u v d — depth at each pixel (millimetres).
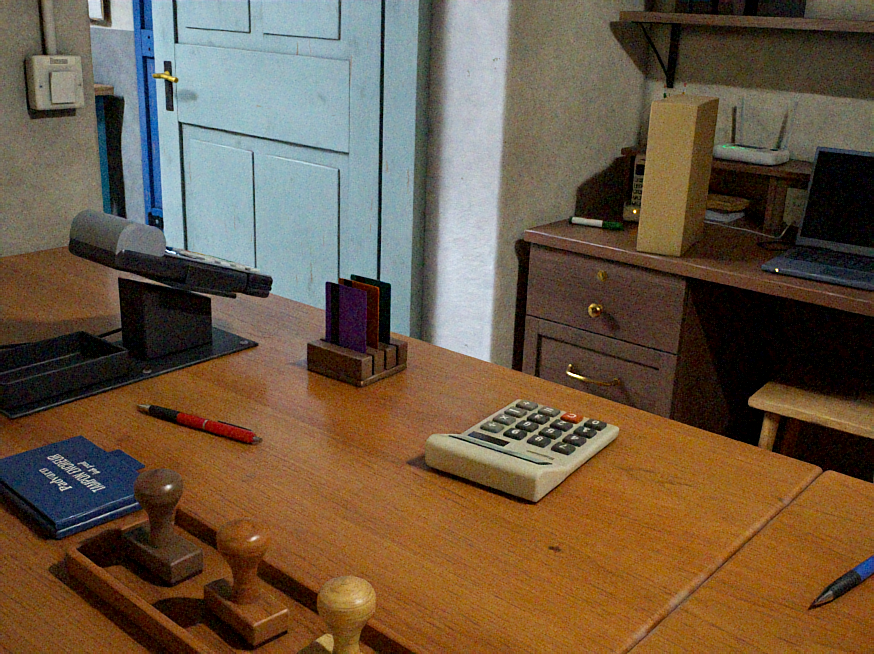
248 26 2824
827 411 2149
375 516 731
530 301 2446
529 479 750
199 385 960
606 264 2280
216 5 2900
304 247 2867
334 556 677
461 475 787
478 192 2420
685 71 2702
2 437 835
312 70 2673
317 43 2655
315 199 2789
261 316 1169
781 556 698
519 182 2420
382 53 2494
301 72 2704
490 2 2274
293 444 842
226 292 1029
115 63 4427
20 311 1155
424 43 2393
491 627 607
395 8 2396
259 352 1053
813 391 2267
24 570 648
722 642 601
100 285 1266
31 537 686
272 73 2787
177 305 1017
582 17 2464
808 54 2484
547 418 874
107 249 934
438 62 2411
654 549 701
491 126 2351
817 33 2458
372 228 2647
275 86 2790
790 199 2399
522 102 2354
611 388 2357
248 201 2999
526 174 2436
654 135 2127
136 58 4312
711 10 2392
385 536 704
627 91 2718
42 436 840
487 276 2461
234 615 575
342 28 2579
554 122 2477
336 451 832
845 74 2437
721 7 2346
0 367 948
